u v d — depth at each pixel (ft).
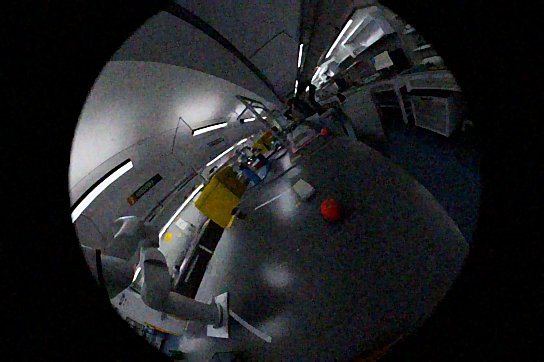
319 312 0.325
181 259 4.495
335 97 8.479
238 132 19.105
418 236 0.223
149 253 0.485
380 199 0.611
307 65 10.083
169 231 4.937
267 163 4.736
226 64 2.477
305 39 4.186
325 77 9.319
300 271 0.687
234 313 0.557
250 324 0.403
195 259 4.127
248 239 1.579
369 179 0.809
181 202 6.806
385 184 0.636
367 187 0.781
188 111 5.502
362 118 3.145
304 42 4.635
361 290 0.295
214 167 10.694
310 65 9.299
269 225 1.492
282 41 4.246
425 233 0.188
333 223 0.831
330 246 0.694
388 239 0.391
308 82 4.017
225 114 11.336
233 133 17.564
